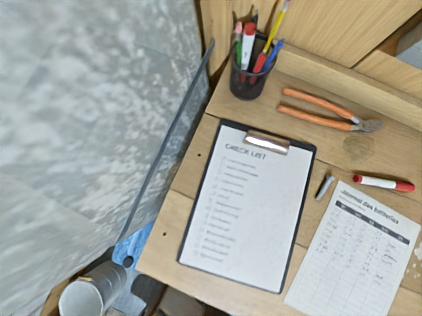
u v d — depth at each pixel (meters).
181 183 0.325
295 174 0.324
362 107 0.349
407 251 0.307
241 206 0.315
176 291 0.922
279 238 0.307
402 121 0.339
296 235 0.309
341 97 0.352
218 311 0.953
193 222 0.310
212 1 0.282
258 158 0.328
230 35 0.341
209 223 0.310
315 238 0.311
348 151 0.335
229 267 0.300
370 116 0.346
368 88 0.299
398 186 0.309
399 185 0.309
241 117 0.344
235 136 0.334
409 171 0.330
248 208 0.314
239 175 0.323
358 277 0.301
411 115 0.313
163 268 0.303
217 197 0.317
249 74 0.254
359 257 0.306
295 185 0.321
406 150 0.337
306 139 0.338
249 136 0.322
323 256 0.306
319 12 0.231
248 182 0.321
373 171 0.330
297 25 0.263
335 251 0.308
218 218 0.312
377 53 0.250
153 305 0.773
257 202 0.316
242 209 0.314
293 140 0.335
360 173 0.329
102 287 0.900
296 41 0.292
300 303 0.295
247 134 0.322
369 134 0.341
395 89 0.291
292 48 0.301
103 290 0.894
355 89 0.315
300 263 0.305
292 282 0.300
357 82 0.298
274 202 0.316
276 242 0.306
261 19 0.279
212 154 0.330
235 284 0.300
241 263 0.301
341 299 0.295
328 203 0.321
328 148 0.336
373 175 0.329
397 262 0.305
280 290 0.296
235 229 0.309
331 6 0.217
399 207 0.320
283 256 0.303
